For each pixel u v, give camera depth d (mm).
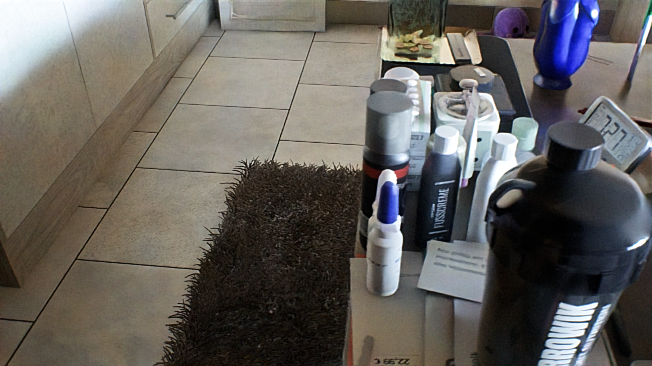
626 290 578
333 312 1138
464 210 679
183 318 1111
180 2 1987
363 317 532
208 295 1158
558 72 892
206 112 1774
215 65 2035
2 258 1153
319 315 1109
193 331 1101
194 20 2141
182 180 1496
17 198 1168
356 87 1900
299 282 1186
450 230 618
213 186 1475
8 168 1134
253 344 1054
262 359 1052
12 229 1159
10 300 1173
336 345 1057
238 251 1252
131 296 1180
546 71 900
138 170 1532
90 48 1413
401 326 523
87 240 1317
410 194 703
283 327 1100
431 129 759
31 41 1180
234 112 1773
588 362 481
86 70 1401
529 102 884
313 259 1233
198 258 1233
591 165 368
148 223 1361
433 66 972
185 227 1349
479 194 575
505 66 974
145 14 1716
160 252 1283
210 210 1399
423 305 543
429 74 951
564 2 837
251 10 2278
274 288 1190
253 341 1069
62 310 1152
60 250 1289
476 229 598
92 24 1415
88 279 1218
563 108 869
